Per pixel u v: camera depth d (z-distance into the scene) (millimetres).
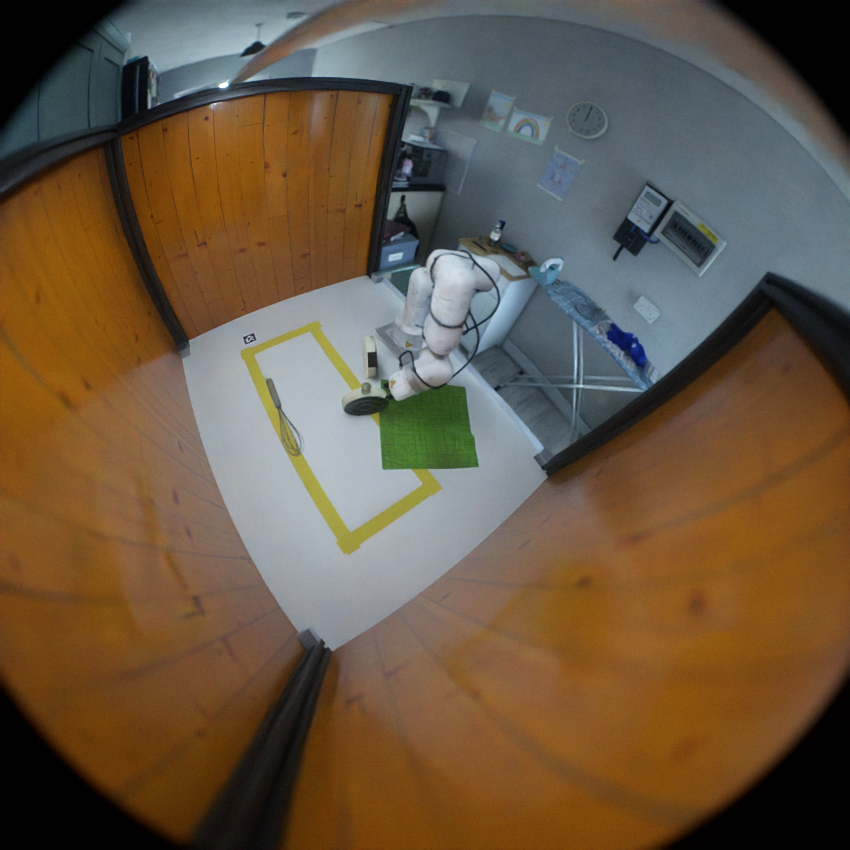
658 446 324
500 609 276
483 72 971
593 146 920
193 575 265
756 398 156
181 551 272
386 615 542
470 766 70
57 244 99
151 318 517
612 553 215
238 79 206
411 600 562
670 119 483
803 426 73
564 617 181
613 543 229
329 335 922
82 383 175
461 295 512
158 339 543
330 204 762
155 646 112
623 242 1093
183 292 647
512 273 1481
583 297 1414
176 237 503
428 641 302
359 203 823
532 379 2157
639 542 192
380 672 271
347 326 959
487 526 705
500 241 1719
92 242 198
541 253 1593
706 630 63
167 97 934
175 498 340
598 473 463
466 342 2027
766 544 63
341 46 1349
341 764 95
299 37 78
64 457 115
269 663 274
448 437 813
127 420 277
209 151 377
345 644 477
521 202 1488
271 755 84
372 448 752
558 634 164
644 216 919
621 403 1605
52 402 111
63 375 136
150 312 517
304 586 536
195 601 228
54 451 102
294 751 108
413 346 933
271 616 416
